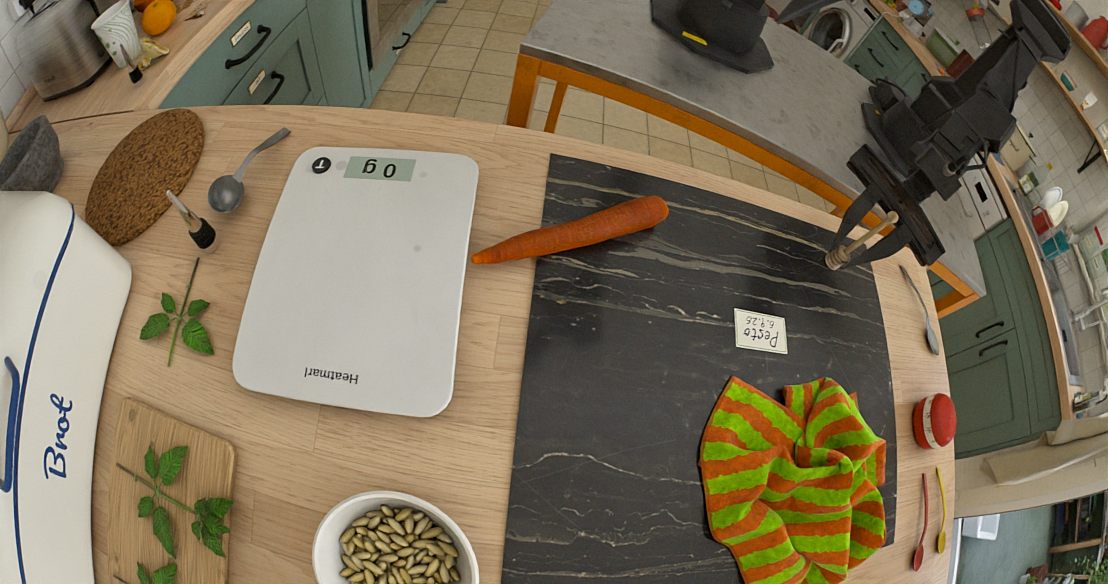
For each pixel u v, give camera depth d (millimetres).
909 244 356
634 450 294
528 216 354
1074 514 1290
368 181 317
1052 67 695
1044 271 746
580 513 269
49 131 200
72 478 141
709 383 327
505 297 322
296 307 266
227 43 487
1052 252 736
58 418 138
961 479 899
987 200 982
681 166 417
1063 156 774
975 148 282
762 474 272
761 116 463
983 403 943
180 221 282
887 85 589
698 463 298
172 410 225
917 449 349
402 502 219
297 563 211
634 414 305
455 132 376
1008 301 888
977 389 987
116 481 176
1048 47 163
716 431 302
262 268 270
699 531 277
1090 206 648
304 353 256
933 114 466
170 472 194
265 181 317
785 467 276
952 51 1235
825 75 592
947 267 489
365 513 223
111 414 201
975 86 359
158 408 221
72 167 259
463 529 251
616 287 343
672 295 351
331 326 267
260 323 255
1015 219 845
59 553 95
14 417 80
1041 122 873
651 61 457
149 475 191
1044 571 1049
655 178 400
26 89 232
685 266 366
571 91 1728
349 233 296
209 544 184
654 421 306
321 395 248
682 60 475
